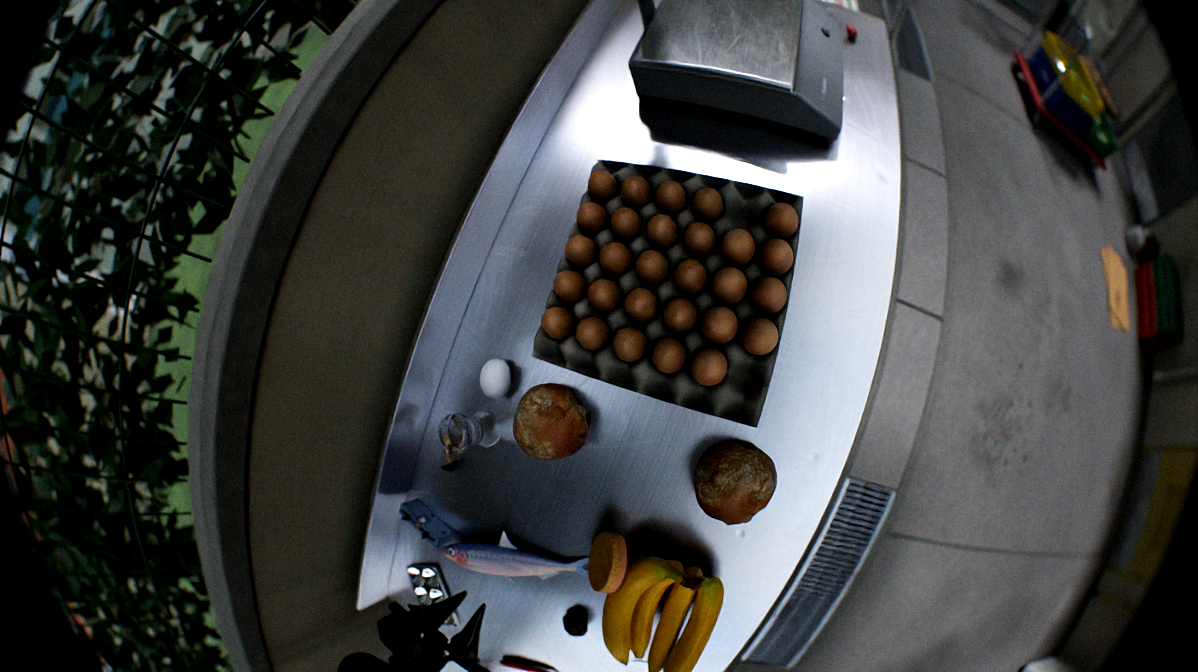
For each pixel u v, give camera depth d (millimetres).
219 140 312
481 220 504
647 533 396
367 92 291
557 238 518
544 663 376
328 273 337
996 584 552
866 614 799
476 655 287
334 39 297
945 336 970
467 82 426
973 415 856
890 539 868
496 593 425
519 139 515
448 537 449
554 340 462
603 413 446
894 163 397
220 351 217
